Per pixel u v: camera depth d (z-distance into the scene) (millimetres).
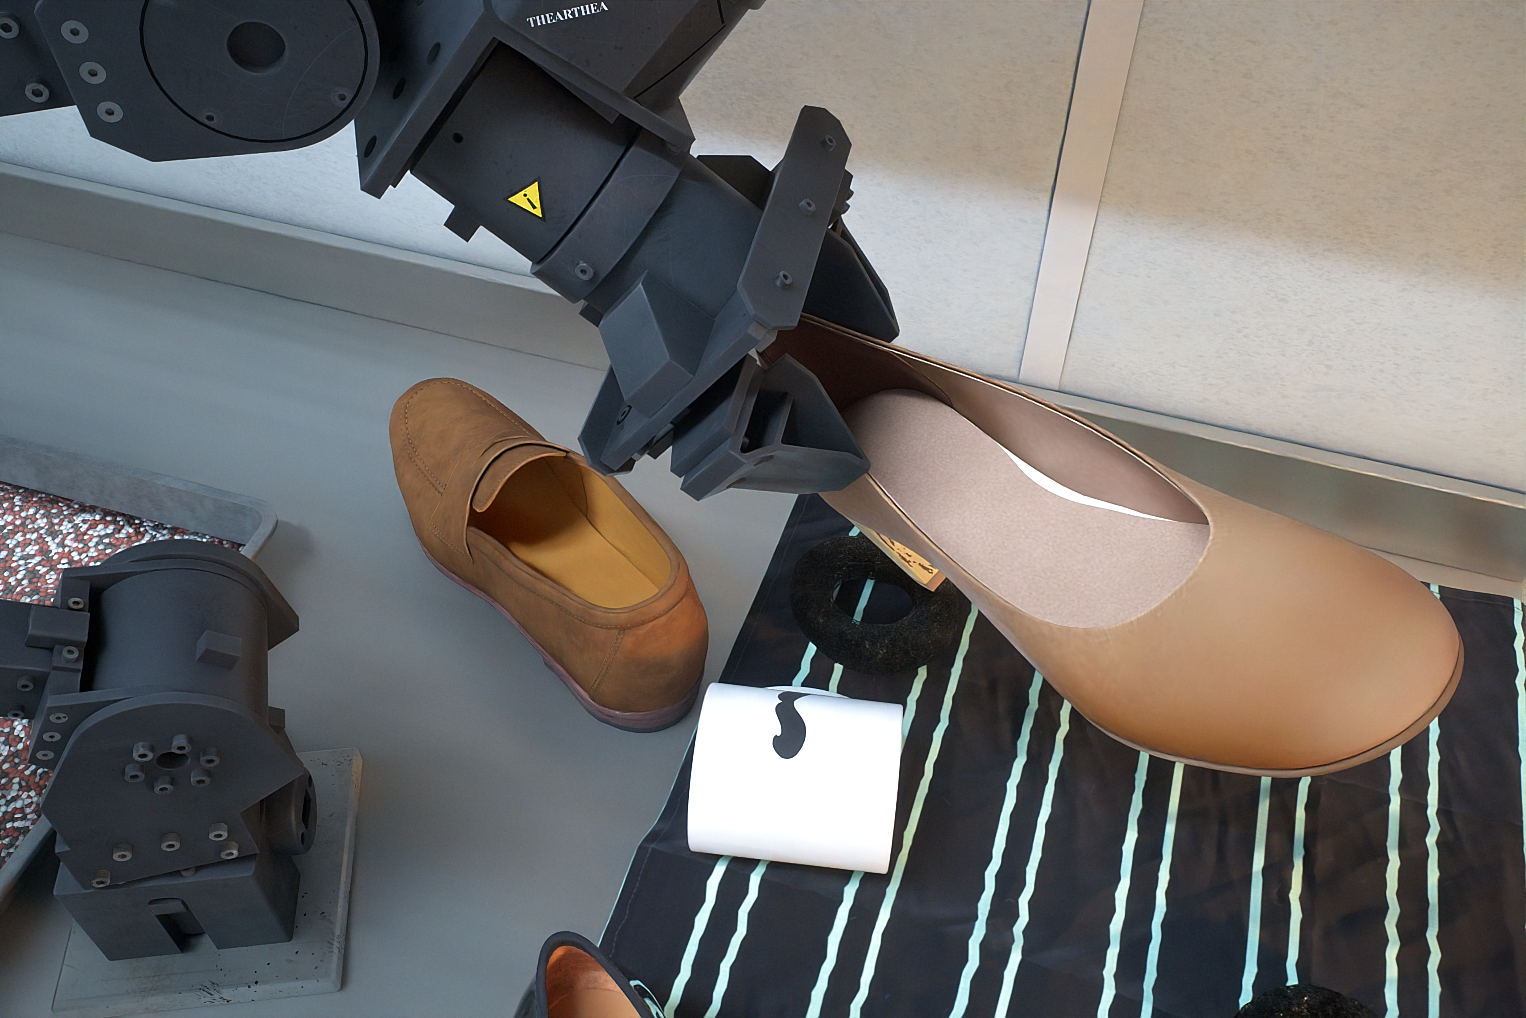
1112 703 384
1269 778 706
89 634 537
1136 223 727
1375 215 680
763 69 733
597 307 425
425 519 784
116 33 331
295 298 970
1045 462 449
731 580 797
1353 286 712
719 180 421
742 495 843
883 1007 624
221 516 792
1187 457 809
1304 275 716
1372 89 636
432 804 696
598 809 694
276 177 912
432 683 747
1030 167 723
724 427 389
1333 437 785
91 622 541
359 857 676
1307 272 715
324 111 359
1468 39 607
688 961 639
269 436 878
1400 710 326
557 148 390
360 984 632
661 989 630
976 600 420
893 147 742
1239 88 656
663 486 848
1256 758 348
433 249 913
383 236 919
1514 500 760
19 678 504
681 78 387
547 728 727
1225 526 366
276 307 966
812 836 623
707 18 371
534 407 897
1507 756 712
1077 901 660
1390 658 329
